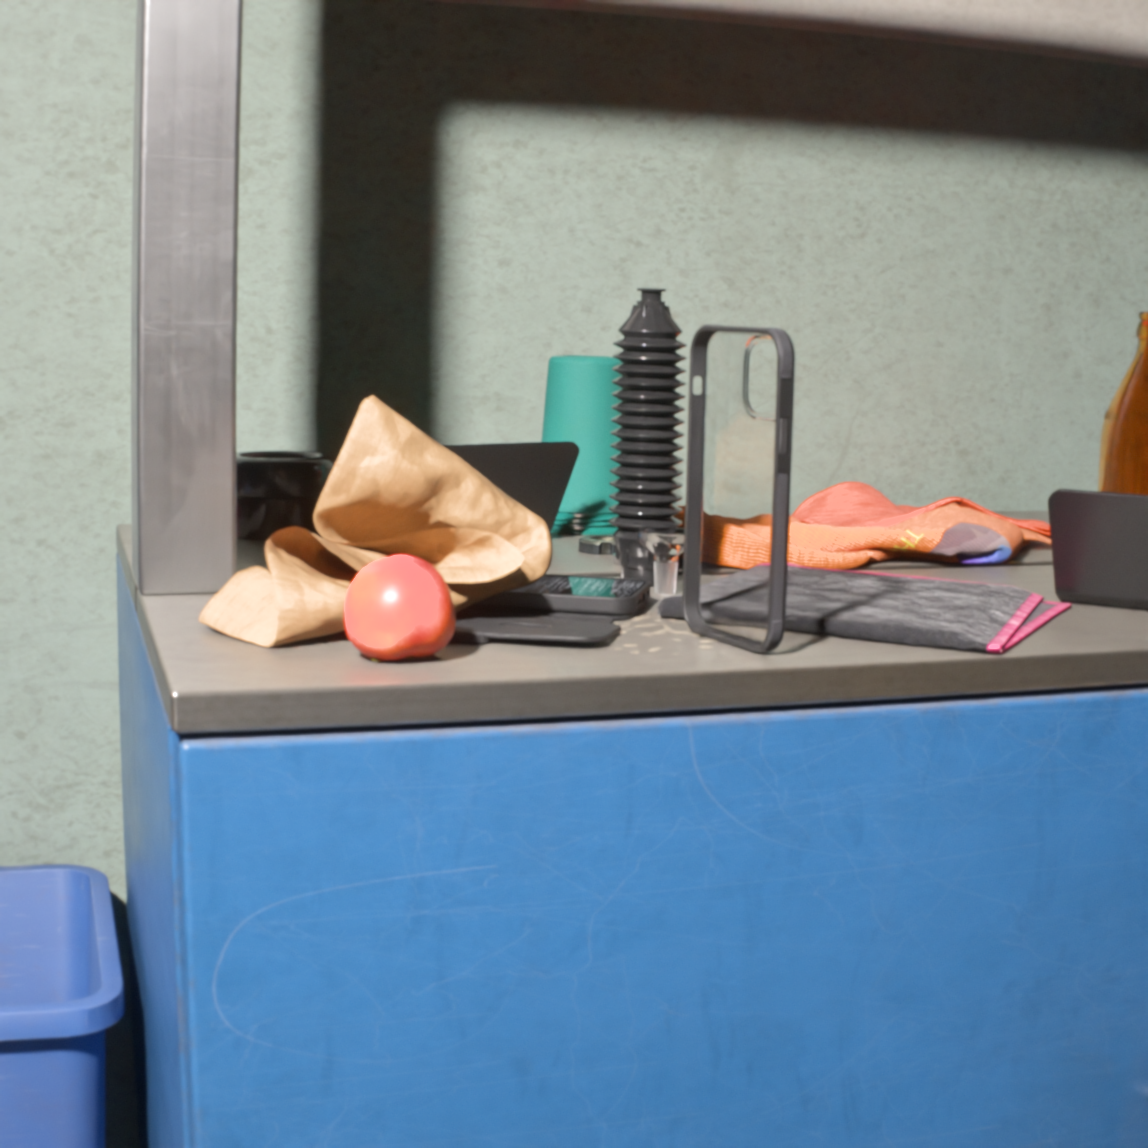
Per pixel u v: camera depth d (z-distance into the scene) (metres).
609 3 1.451
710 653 0.915
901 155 1.552
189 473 1.037
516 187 1.452
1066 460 1.649
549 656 0.897
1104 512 1.035
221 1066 0.826
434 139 1.425
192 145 1.009
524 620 0.978
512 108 1.440
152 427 1.027
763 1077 0.917
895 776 0.914
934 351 1.590
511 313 1.466
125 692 1.259
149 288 1.014
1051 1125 0.982
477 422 1.471
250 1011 0.827
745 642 0.931
